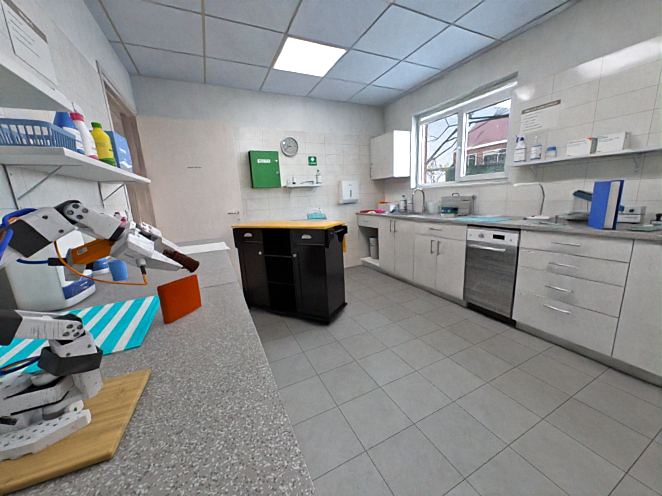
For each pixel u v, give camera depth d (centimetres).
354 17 199.0
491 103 269.6
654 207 174.5
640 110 174.3
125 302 77.4
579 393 147.1
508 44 240.7
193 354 49.7
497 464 111.5
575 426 127.2
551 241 178.6
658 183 171.6
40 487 27.2
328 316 235.0
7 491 26.6
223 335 56.1
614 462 110.0
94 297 83.9
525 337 204.1
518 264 203.5
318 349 201.8
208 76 281.3
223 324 61.2
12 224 28.1
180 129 282.7
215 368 45.2
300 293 243.5
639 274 145.6
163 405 37.5
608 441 119.0
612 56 182.4
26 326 29.3
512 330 214.9
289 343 212.1
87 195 133.1
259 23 200.5
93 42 177.8
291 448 30.1
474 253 236.2
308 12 191.1
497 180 276.8
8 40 90.9
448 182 333.1
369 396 152.4
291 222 263.2
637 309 148.2
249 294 274.7
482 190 281.8
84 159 82.4
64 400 33.5
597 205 165.0
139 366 46.8
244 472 27.7
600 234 156.6
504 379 160.6
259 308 268.1
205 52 235.9
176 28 201.5
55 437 31.1
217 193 309.4
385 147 373.4
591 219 171.7
